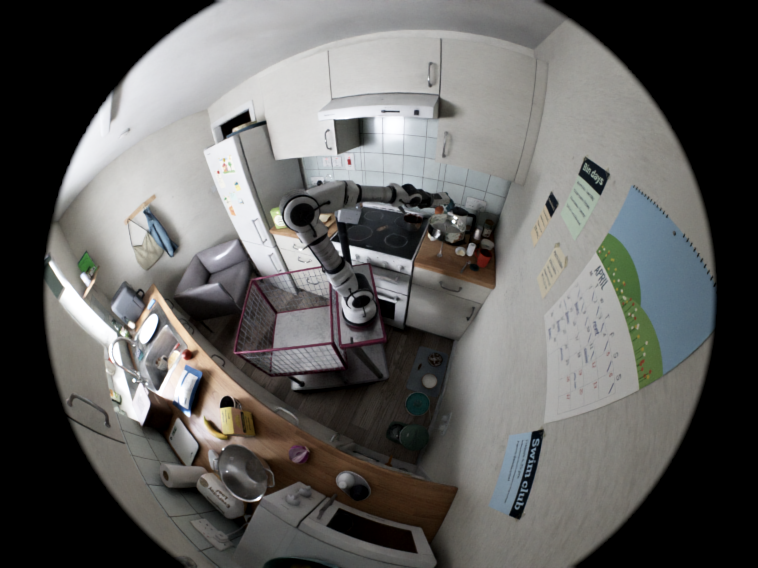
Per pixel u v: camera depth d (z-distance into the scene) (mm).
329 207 497
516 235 824
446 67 463
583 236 302
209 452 439
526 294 600
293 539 183
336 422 1346
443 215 1048
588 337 238
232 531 200
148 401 390
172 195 1257
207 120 1155
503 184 1041
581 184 292
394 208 1504
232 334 1828
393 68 538
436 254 1171
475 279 1040
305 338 1261
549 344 374
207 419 554
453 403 1042
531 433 294
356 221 819
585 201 284
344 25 351
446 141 777
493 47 279
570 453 155
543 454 218
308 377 1438
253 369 1597
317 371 1121
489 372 719
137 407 345
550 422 254
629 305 144
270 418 608
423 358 1680
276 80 653
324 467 507
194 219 1679
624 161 113
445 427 942
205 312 1516
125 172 527
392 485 467
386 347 1762
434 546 261
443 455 759
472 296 1171
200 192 1611
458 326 1458
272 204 1388
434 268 1105
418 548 208
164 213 1243
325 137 925
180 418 517
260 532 174
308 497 364
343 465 516
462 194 1233
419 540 252
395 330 1868
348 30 416
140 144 532
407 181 1325
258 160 1075
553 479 150
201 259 1658
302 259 1599
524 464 251
